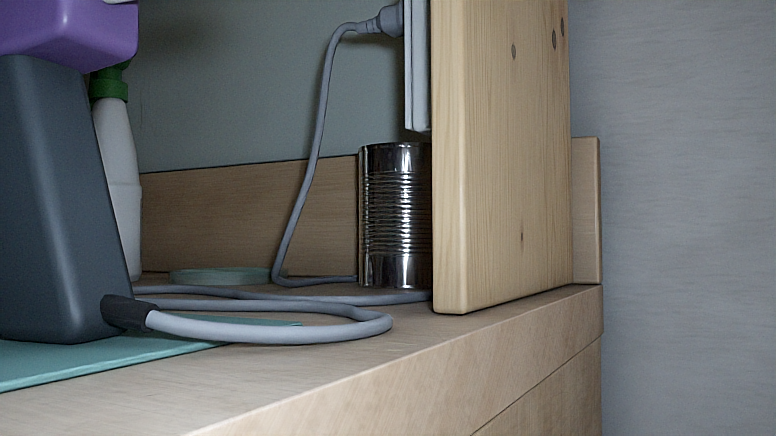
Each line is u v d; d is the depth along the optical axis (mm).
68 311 187
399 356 190
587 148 490
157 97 748
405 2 367
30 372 152
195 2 721
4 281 194
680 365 475
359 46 608
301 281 485
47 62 205
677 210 480
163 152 739
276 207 640
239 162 680
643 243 491
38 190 191
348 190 598
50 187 192
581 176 491
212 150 700
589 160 489
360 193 484
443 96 295
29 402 134
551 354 345
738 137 461
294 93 646
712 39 471
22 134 193
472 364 238
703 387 467
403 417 187
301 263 622
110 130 556
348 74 614
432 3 300
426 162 463
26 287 191
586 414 428
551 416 343
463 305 288
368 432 169
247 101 677
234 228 667
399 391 185
